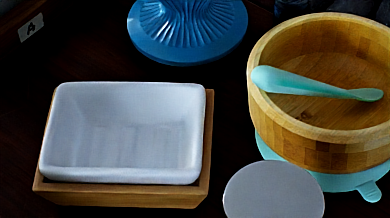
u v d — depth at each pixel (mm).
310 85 553
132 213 569
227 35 658
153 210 570
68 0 698
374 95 598
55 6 688
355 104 597
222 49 651
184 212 568
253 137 612
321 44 617
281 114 533
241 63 666
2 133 623
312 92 556
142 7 683
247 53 673
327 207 567
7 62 672
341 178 578
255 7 712
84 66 669
